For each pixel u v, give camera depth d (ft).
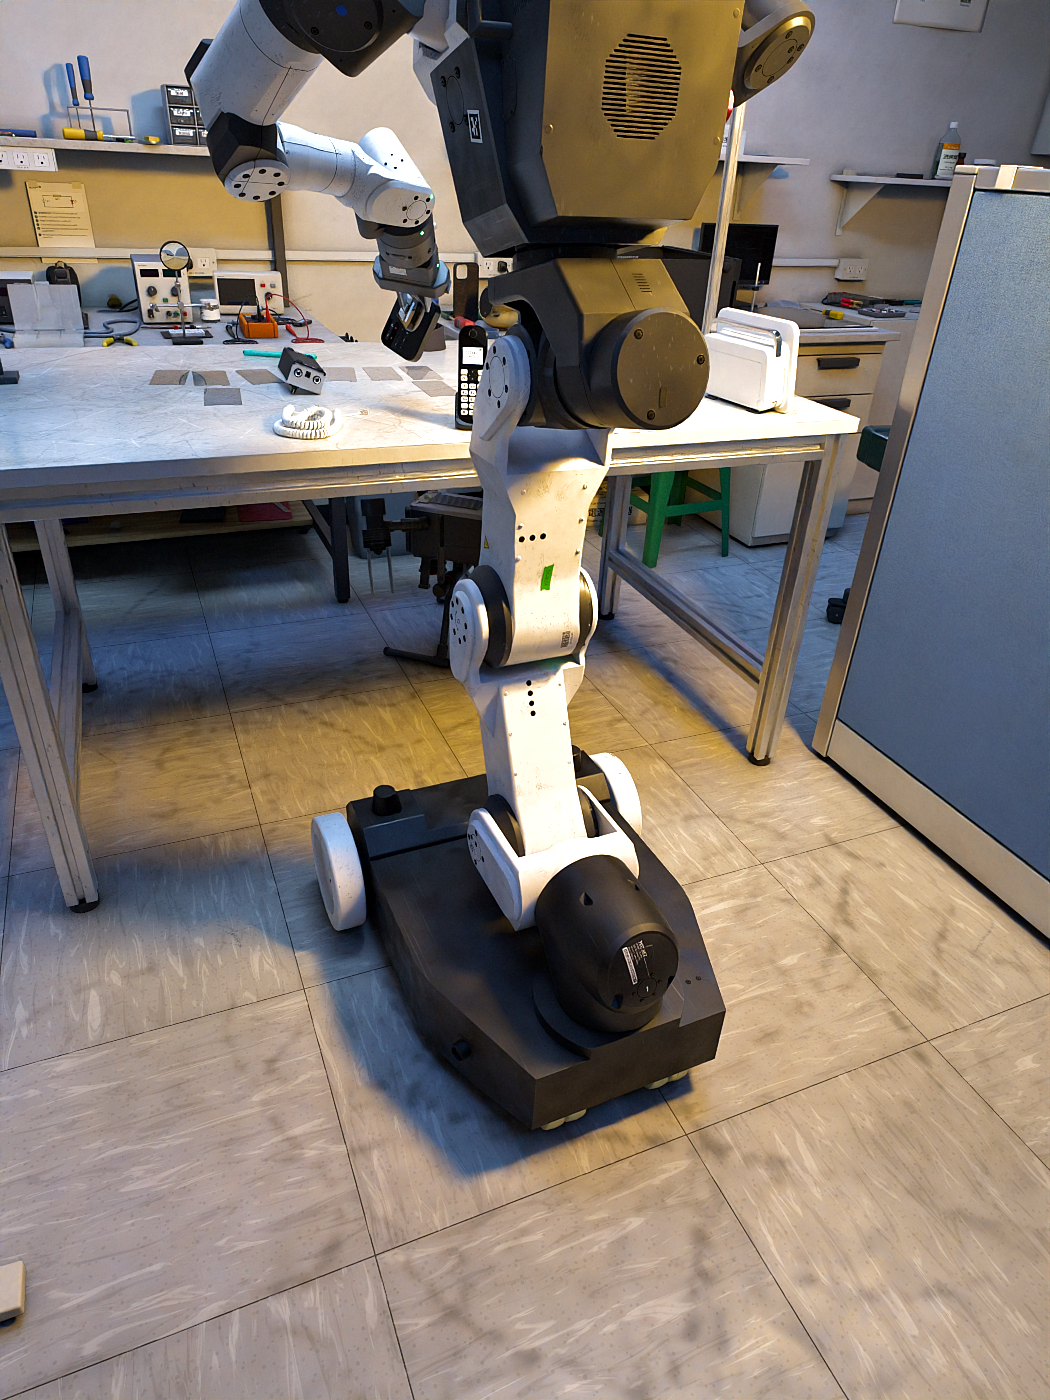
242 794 6.268
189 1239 3.714
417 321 4.734
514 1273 3.662
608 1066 3.978
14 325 7.732
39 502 4.126
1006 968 5.219
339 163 3.804
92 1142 4.052
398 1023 4.685
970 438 5.267
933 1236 3.873
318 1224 3.791
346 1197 3.894
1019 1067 4.637
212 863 5.655
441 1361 3.383
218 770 6.494
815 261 11.553
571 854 4.179
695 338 2.900
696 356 2.920
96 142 7.548
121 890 5.414
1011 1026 4.861
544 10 2.550
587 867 4.032
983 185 4.921
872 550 6.116
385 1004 4.785
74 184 8.274
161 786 6.302
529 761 4.356
